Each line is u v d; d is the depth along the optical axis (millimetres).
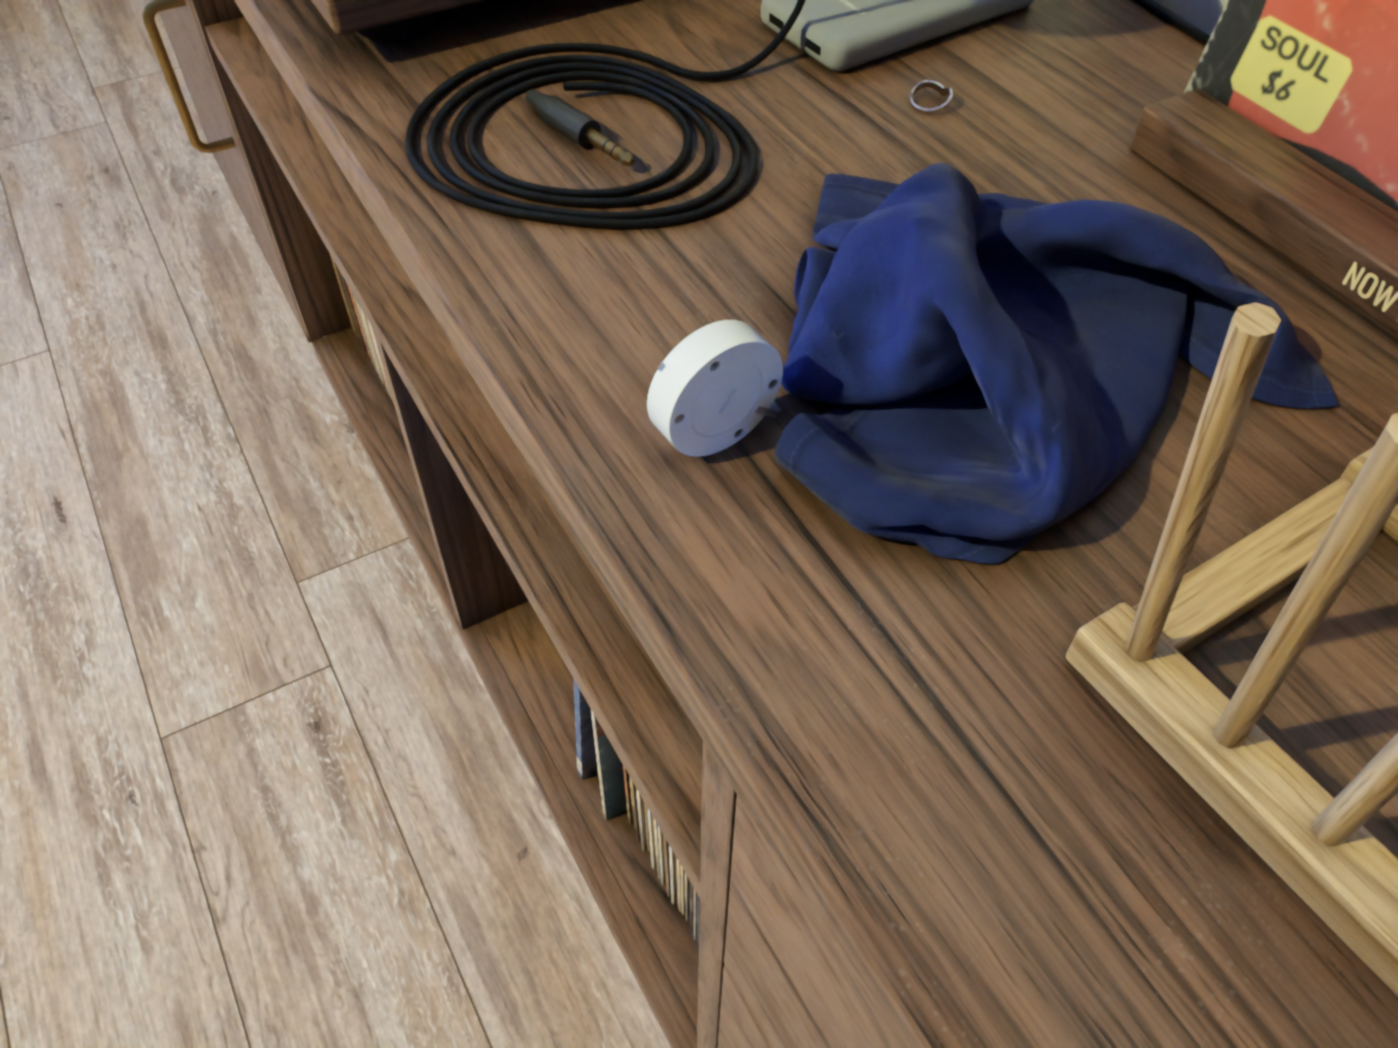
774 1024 421
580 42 556
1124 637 311
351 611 1202
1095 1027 259
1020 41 561
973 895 279
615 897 815
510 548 575
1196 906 278
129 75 1920
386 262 727
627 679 526
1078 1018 261
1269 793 281
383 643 1176
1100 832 291
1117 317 415
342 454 1350
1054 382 340
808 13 544
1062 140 503
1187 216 466
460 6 579
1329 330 420
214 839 1035
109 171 1732
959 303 341
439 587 994
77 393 1413
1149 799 297
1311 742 308
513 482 605
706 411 356
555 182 477
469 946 975
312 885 1008
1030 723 311
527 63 536
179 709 1123
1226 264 446
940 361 360
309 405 1403
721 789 356
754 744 306
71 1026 928
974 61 548
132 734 1104
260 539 1264
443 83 522
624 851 838
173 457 1344
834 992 326
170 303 1529
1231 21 474
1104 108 521
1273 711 314
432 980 956
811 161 490
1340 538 201
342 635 1182
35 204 1674
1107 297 426
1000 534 337
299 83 534
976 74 540
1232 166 454
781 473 371
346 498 1305
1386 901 263
